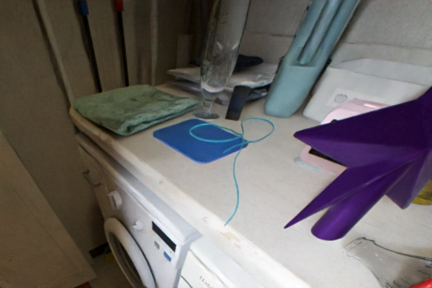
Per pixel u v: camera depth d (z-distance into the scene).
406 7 0.335
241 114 0.423
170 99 0.473
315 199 0.172
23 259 0.809
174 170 0.302
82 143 0.502
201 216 0.252
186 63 0.654
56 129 0.653
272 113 0.404
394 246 0.203
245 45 0.538
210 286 0.303
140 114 0.370
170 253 0.374
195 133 0.368
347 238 0.212
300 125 0.381
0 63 0.482
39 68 0.526
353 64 0.370
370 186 0.149
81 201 0.928
